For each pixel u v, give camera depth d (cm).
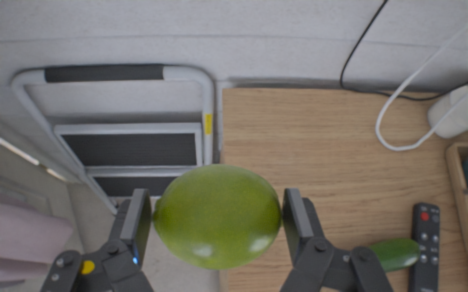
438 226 52.1
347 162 57.2
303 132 58.5
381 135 59.5
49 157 102.4
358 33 50.4
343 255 13.6
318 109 60.3
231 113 58.8
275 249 51.3
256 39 51.7
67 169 116.9
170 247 16.1
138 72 55.6
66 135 72.0
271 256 50.9
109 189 101.8
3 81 58.8
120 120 79.2
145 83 63.3
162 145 78.3
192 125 73.7
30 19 43.7
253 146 56.9
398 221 54.1
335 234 52.7
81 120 78.0
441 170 58.0
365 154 57.9
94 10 43.4
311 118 59.6
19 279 65.8
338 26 48.8
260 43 52.8
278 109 59.7
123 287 11.0
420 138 60.0
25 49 50.2
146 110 74.7
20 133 83.8
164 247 127.4
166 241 16.2
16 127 79.9
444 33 49.9
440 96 58.2
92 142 75.2
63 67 55.1
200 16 46.1
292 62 58.3
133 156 82.5
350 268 13.0
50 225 70.3
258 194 16.2
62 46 50.4
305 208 16.2
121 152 80.5
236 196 15.6
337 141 58.4
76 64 55.5
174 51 53.9
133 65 56.1
